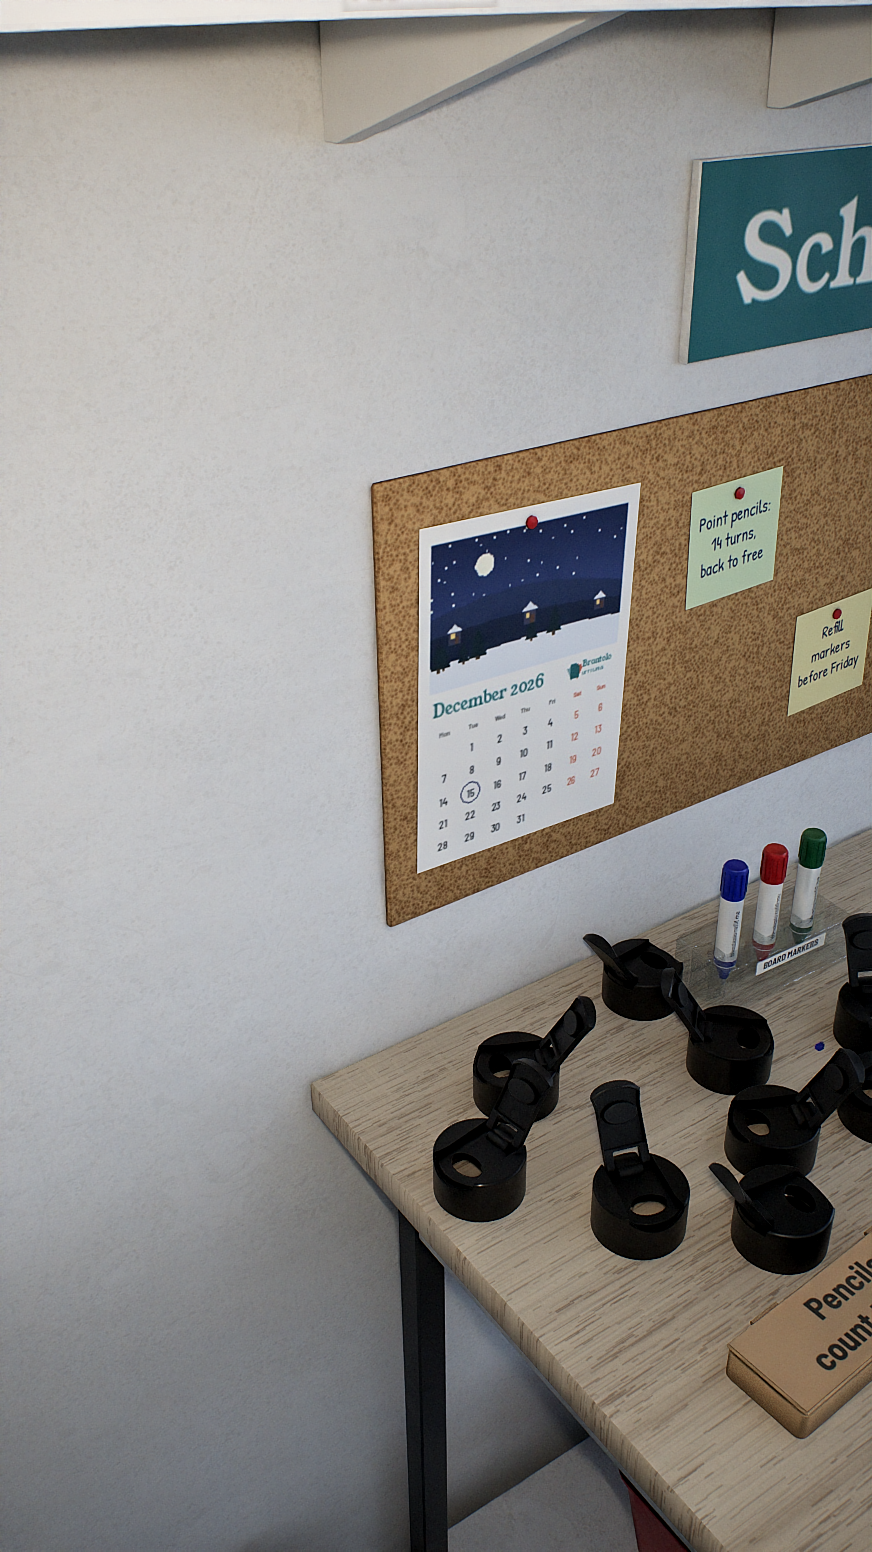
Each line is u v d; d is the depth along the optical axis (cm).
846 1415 87.2
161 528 86.3
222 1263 117.8
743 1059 110.1
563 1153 106.8
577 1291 95.7
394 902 110.3
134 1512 125.2
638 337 101.4
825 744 134.7
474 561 100.4
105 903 95.7
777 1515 81.6
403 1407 142.9
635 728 118.0
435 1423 135.2
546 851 118.1
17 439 78.9
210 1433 126.6
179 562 88.0
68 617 85.2
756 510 115.1
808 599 123.9
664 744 121.0
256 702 95.8
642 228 97.5
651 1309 94.3
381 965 113.6
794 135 101.8
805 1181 99.8
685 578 113.7
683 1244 99.1
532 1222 101.0
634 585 110.7
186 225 79.2
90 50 72.4
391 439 93.1
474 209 89.3
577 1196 103.0
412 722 103.5
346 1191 123.1
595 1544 149.8
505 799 112.5
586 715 113.8
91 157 74.7
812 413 114.1
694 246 99.6
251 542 90.3
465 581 100.7
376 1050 117.6
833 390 114.4
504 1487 162.2
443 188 87.5
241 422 86.4
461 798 109.6
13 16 43.3
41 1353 110.2
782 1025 119.3
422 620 99.9
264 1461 133.2
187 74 75.7
